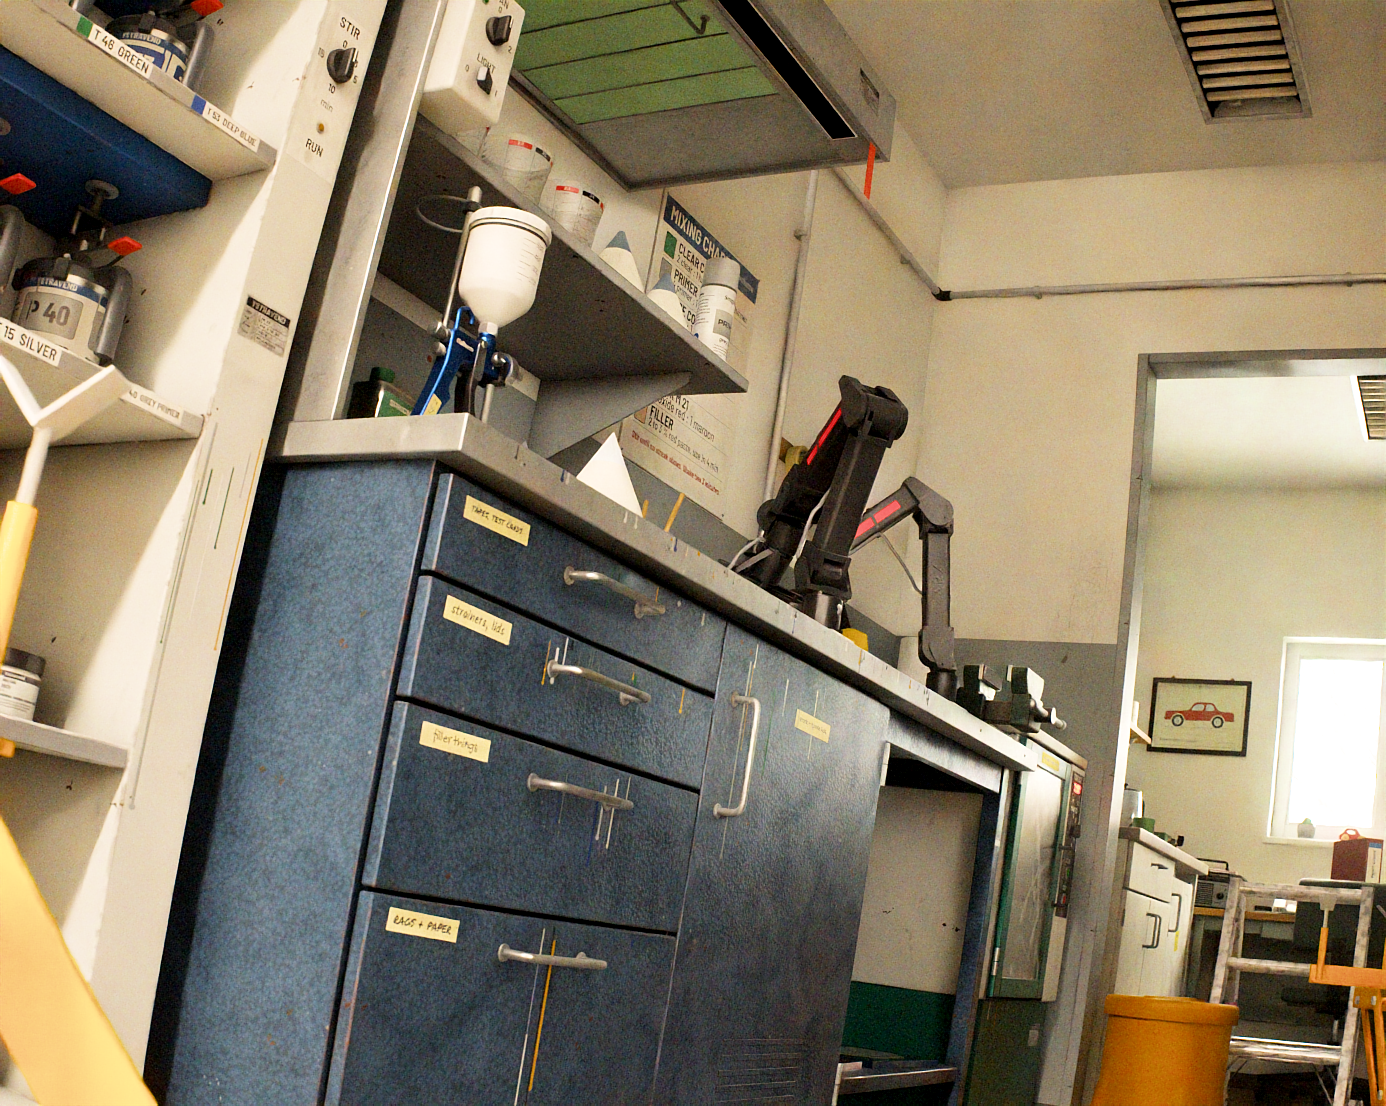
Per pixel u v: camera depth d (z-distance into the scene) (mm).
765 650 2025
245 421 1491
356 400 1884
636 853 1746
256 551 1552
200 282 1520
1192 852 6161
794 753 2109
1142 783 6367
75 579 1483
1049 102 3830
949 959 3105
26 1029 533
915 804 3253
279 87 1559
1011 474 4036
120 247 1471
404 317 2312
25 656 1360
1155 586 6601
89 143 1435
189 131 1456
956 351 4232
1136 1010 3460
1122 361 3964
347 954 1348
